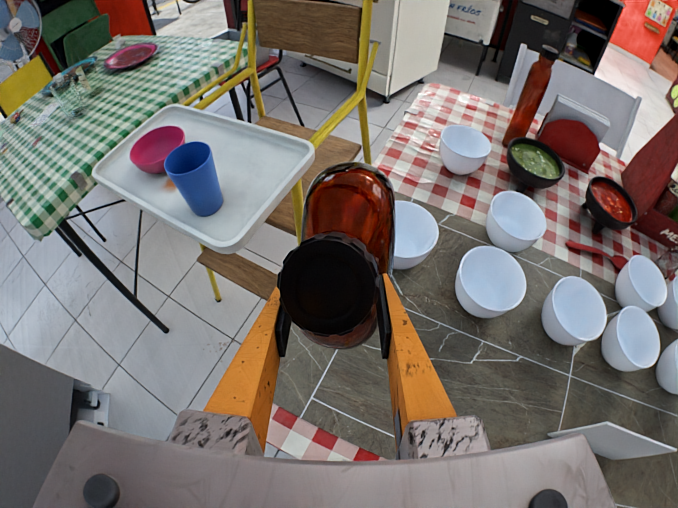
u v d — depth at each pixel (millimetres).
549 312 349
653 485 243
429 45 1794
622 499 244
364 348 379
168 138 543
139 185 505
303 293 99
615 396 325
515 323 393
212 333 1135
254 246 1348
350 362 370
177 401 988
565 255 453
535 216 433
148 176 516
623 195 462
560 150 576
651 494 236
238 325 1156
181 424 62
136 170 527
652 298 368
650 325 322
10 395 505
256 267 913
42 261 1290
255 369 83
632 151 1850
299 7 590
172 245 1349
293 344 381
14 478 417
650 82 2857
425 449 59
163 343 1104
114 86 777
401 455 68
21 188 549
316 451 314
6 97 899
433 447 59
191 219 461
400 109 1914
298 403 342
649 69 3209
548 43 1763
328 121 609
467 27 1972
